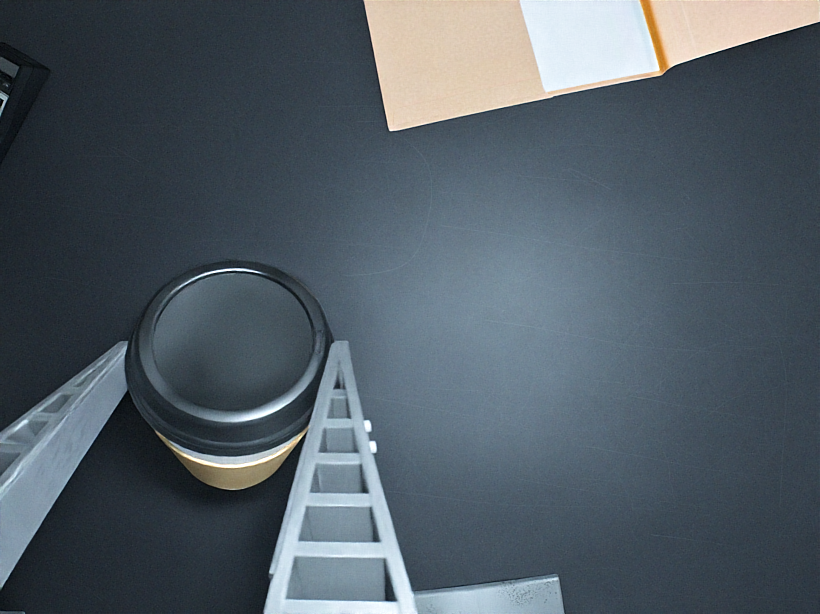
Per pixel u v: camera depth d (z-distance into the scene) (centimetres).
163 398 15.2
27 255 47.8
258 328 17.1
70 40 48.1
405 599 9.0
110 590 45.5
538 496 41.0
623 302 40.7
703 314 39.8
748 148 39.8
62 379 46.8
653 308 40.4
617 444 40.4
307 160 44.4
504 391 41.6
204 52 46.1
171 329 16.5
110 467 45.9
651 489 39.9
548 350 41.3
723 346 39.5
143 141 46.5
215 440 15.7
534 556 40.8
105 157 47.0
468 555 41.5
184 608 44.5
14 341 47.7
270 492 43.8
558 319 41.3
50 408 14.4
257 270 18.0
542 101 42.0
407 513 42.3
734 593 38.6
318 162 44.3
